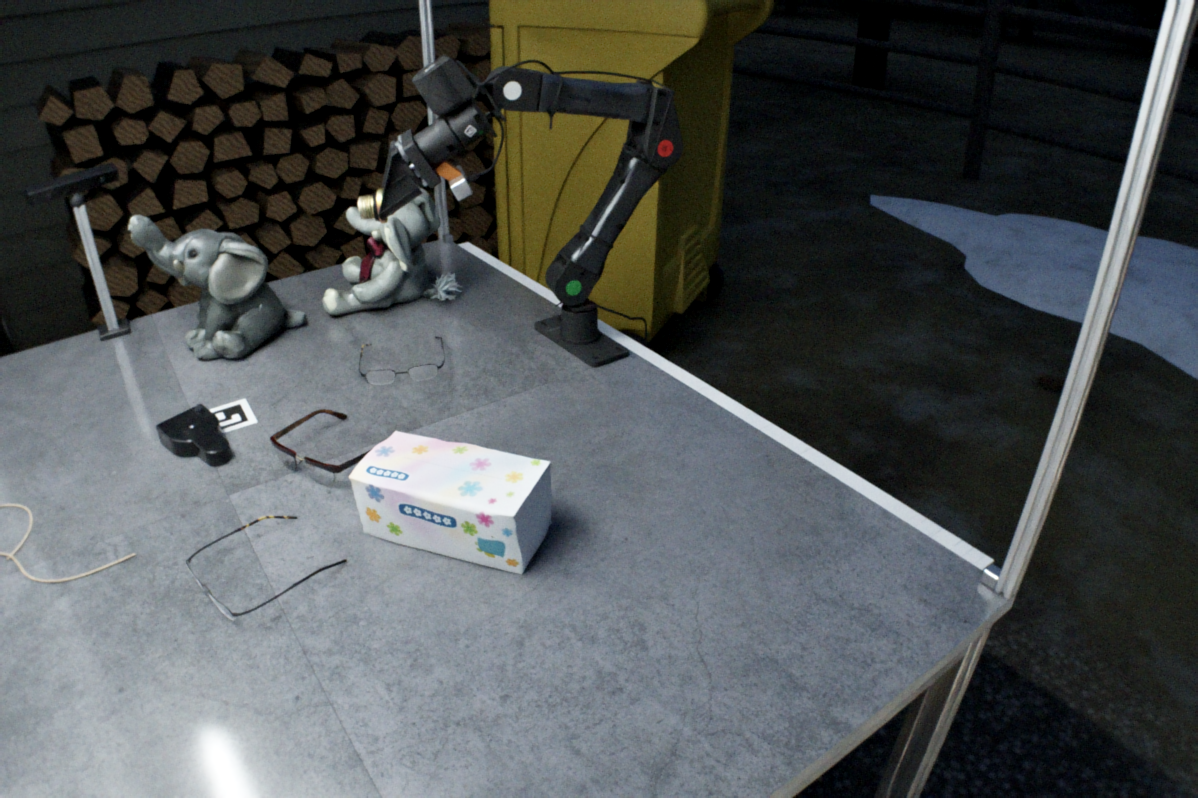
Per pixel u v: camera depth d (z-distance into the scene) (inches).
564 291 51.01
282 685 29.52
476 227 129.00
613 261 102.62
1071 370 27.74
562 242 104.46
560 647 31.50
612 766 26.74
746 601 33.58
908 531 37.25
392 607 33.31
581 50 89.96
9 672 29.22
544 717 28.55
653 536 37.30
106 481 40.72
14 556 35.29
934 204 175.45
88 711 27.86
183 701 28.58
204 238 49.74
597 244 50.19
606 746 27.46
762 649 31.26
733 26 108.22
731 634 31.99
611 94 45.72
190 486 40.46
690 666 30.60
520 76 43.68
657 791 25.86
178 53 109.20
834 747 27.31
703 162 112.29
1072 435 28.95
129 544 36.36
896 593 33.72
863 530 37.40
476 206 128.19
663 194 97.44
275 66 99.36
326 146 110.30
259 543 36.69
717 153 117.43
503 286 62.77
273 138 103.93
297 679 29.81
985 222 162.17
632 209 49.88
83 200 51.54
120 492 39.90
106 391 49.20
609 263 103.00
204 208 102.64
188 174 102.78
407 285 59.25
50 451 43.16
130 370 51.66
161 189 106.79
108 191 96.22
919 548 36.18
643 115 46.86
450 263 67.20
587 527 37.89
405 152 42.88
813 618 32.63
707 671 30.36
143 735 27.11
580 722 28.36
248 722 27.93
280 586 34.24
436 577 34.93
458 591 34.20
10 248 105.87
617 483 40.83
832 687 29.49
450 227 125.60
